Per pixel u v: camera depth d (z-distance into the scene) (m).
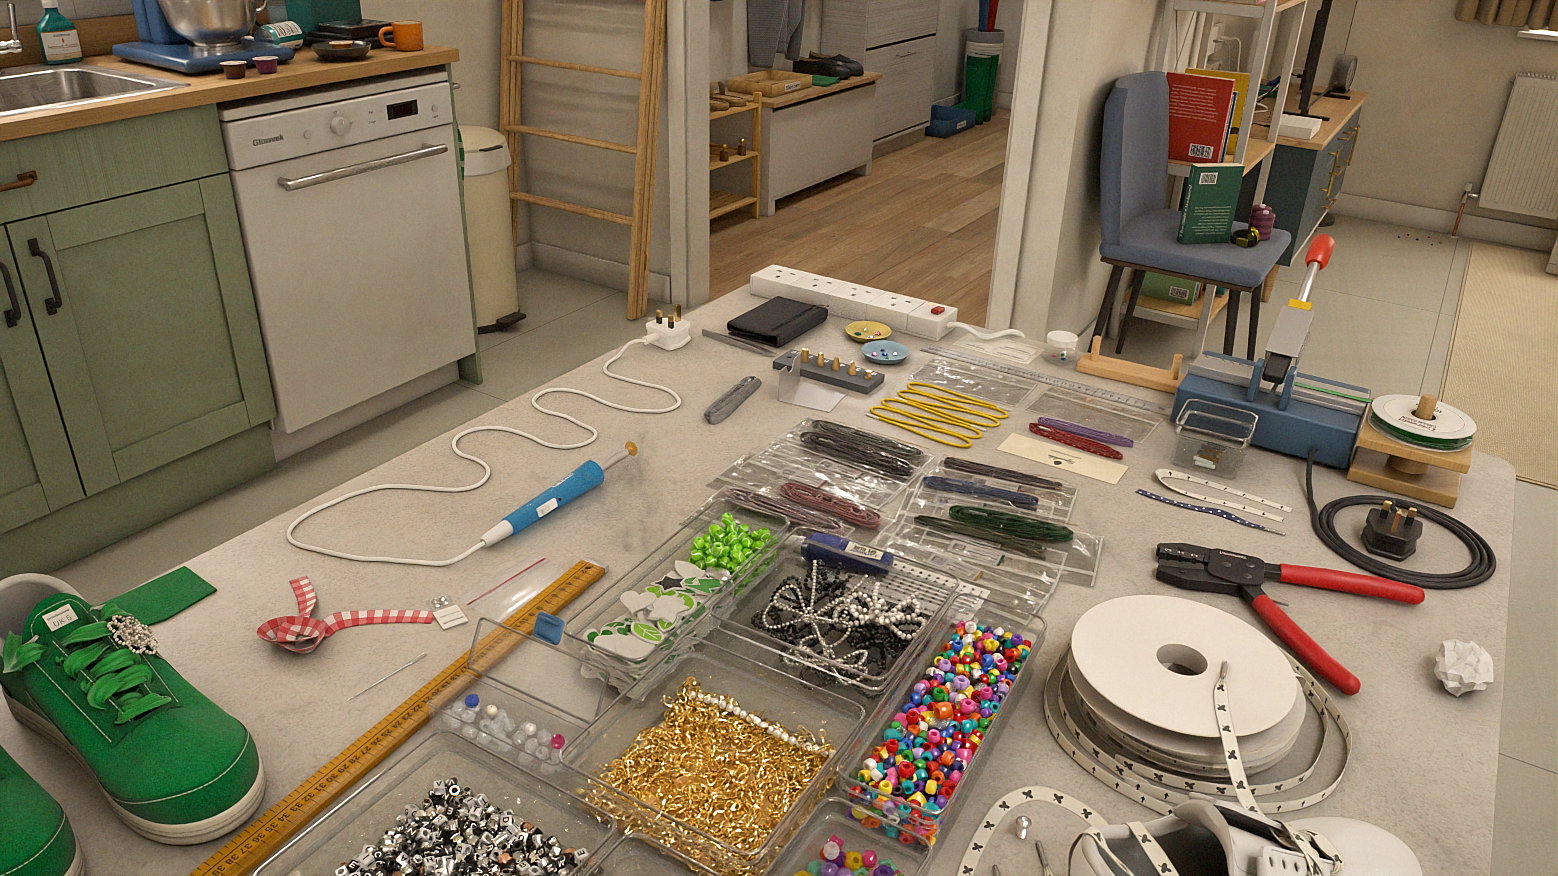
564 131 3.612
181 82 2.175
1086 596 0.949
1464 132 4.494
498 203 3.243
